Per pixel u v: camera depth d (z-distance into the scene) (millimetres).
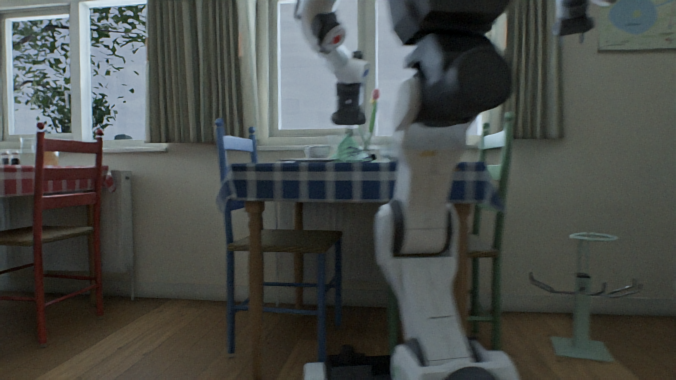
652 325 2019
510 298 2235
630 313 2160
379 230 1139
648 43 2080
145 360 1687
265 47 2503
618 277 2166
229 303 1693
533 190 2202
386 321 2113
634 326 2010
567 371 1577
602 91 2135
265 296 2411
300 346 1822
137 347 1809
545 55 2107
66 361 1672
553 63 2044
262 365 1520
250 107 2283
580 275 1736
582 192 2171
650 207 2131
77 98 2683
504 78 773
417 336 997
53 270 2589
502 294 2240
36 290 1779
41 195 1771
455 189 1347
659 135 2109
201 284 2459
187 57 2281
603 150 2148
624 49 2096
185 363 1662
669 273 2133
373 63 2432
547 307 2213
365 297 2336
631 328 1986
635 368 1590
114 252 2392
